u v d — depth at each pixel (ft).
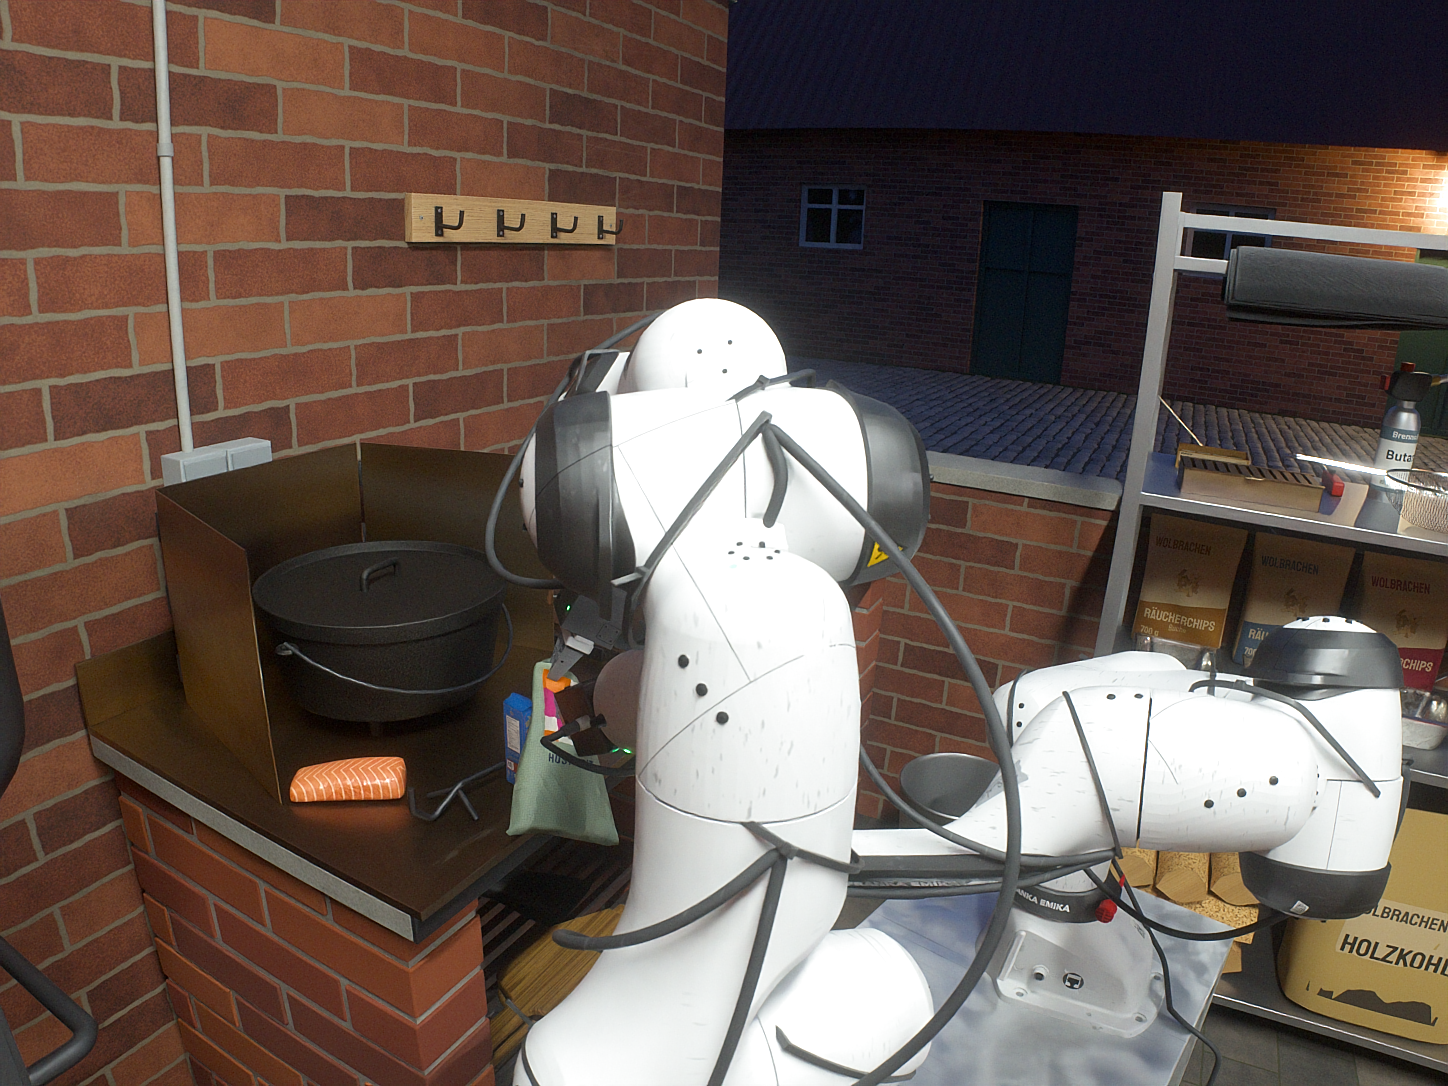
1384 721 1.848
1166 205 4.557
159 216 3.627
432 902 2.812
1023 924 3.178
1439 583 5.260
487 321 5.590
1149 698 1.923
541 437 1.536
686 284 7.578
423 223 4.893
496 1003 4.509
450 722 3.926
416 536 4.674
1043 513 6.801
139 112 3.441
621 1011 1.474
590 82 5.975
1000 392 35.242
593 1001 1.522
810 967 1.679
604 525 1.457
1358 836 1.826
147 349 3.711
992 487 6.913
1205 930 3.511
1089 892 3.098
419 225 4.871
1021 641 7.128
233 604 3.153
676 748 1.365
